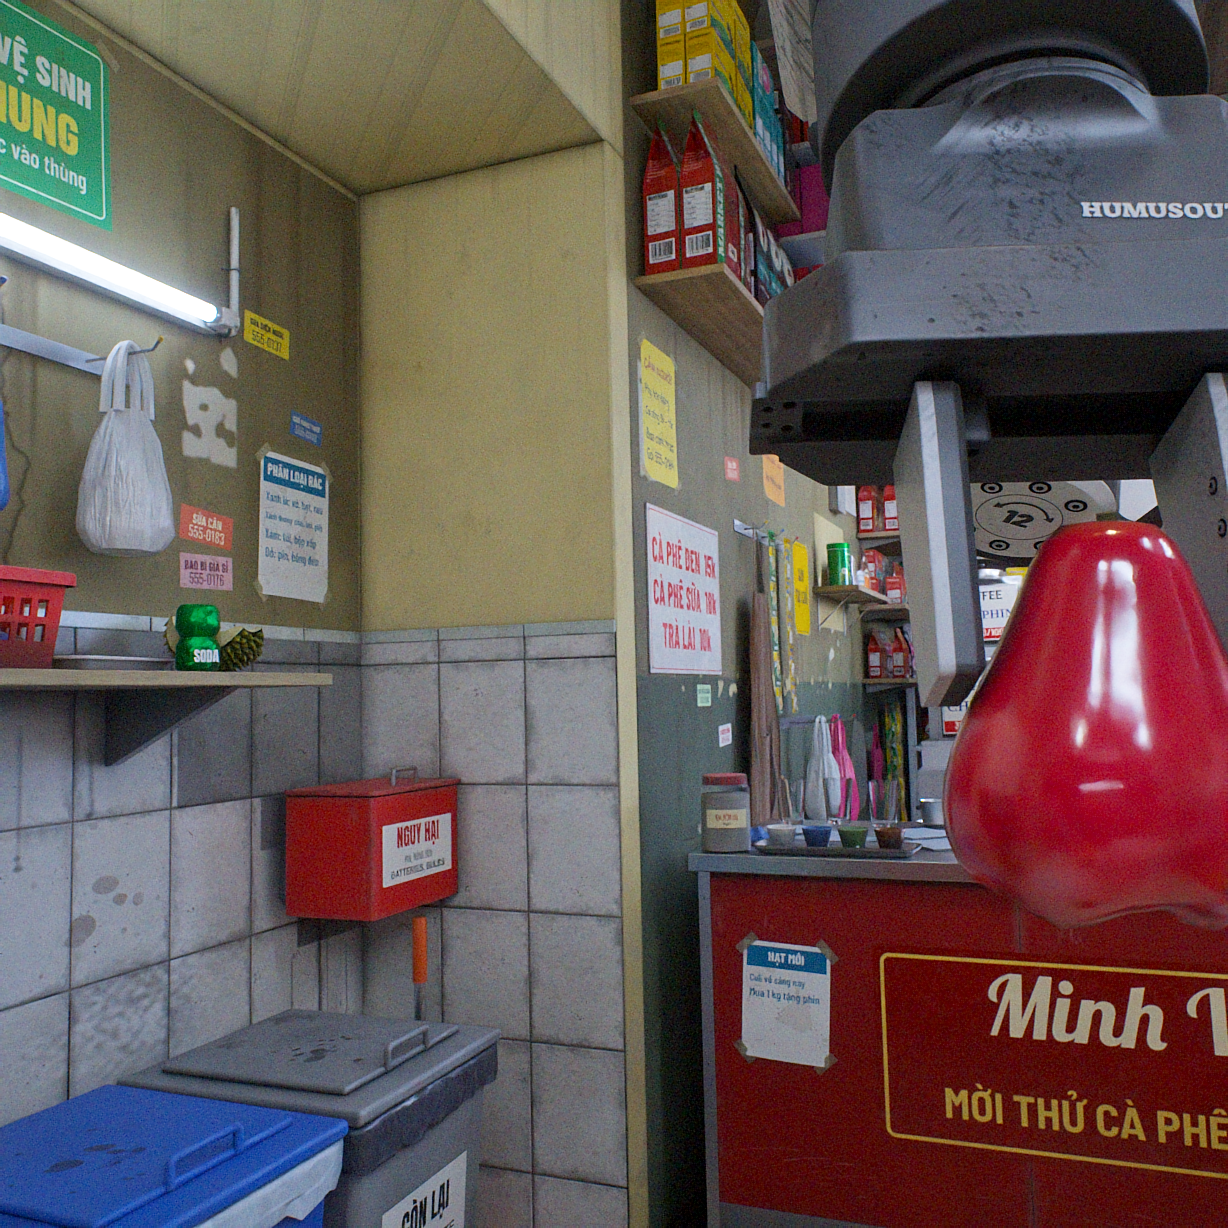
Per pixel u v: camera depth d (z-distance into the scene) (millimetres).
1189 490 229
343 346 2434
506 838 2263
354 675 2400
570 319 2291
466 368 2377
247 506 2125
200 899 1954
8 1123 1590
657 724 2385
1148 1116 1916
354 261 2488
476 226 2391
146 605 1882
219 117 2108
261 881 2099
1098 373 224
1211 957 1896
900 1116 2069
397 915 2347
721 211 2368
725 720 2837
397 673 2386
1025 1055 1995
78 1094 1701
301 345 2300
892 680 4559
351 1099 1558
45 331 1724
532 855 2238
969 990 2038
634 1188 2147
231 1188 1285
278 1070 1651
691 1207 2415
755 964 2190
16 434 1667
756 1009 2183
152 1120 1463
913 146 239
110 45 1872
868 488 4673
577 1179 2157
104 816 1773
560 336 2297
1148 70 251
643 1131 2203
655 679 2388
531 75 2048
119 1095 1560
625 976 2160
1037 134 237
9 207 1676
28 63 1716
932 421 221
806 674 3703
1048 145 236
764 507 3310
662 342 2546
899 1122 2069
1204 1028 1892
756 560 3197
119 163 1877
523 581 2293
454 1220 1766
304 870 2078
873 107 262
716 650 2786
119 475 1685
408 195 2462
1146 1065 1922
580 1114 2164
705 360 2843
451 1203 1757
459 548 2355
